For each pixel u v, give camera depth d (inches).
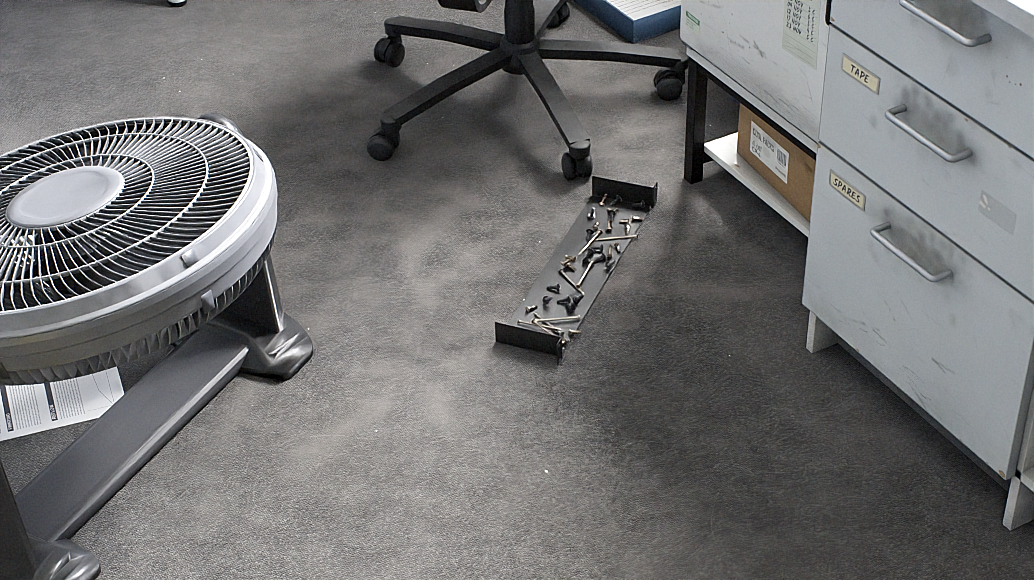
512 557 95.56
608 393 106.12
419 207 122.19
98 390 107.41
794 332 110.34
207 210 90.65
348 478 100.77
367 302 113.78
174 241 88.18
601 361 108.52
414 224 120.58
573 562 95.17
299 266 117.05
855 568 94.37
